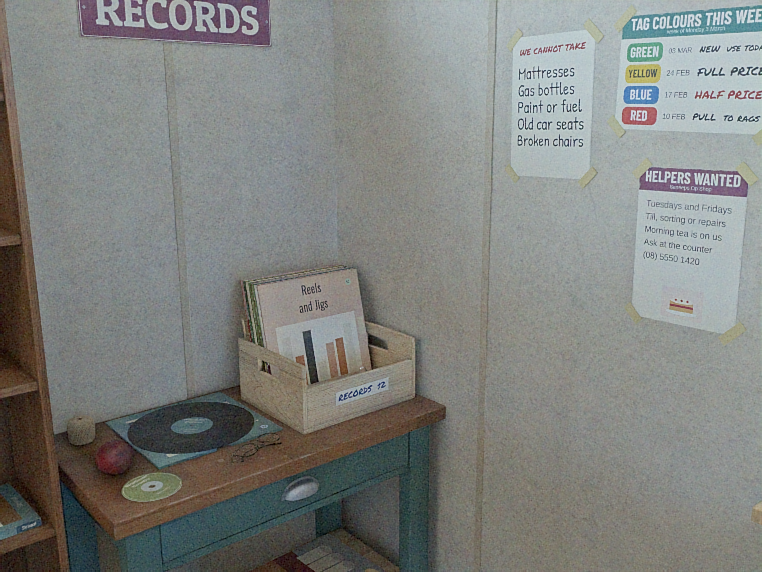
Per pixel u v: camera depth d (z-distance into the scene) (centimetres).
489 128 172.3
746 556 140.6
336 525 237.0
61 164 170.2
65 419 181.0
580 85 152.3
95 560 185.9
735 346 136.0
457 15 175.0
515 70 164.3
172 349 196.1
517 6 161.5
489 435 188.0
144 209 184.6
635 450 155.8
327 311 202.0
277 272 213.2
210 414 188.7
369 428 181.9
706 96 133.0
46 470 151.8
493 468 188.7
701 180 136.0
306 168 213.4
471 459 194.5
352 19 204.1
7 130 135.6
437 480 206.3
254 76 197.7
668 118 139.0
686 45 134.3
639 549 158.8
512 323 176.5
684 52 134.8
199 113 189.6
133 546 147.2
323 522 233.2
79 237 175.6
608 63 146.9
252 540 224.1
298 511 173.9
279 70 202.3
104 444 159.2
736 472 139.6
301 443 173.9
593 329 159.2
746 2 125.6
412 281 201.6
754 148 128.2
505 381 181.0
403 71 191.8
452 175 184.1
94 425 174.9
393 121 197.6
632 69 143.0
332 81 214.0
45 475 153.1
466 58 174.8
